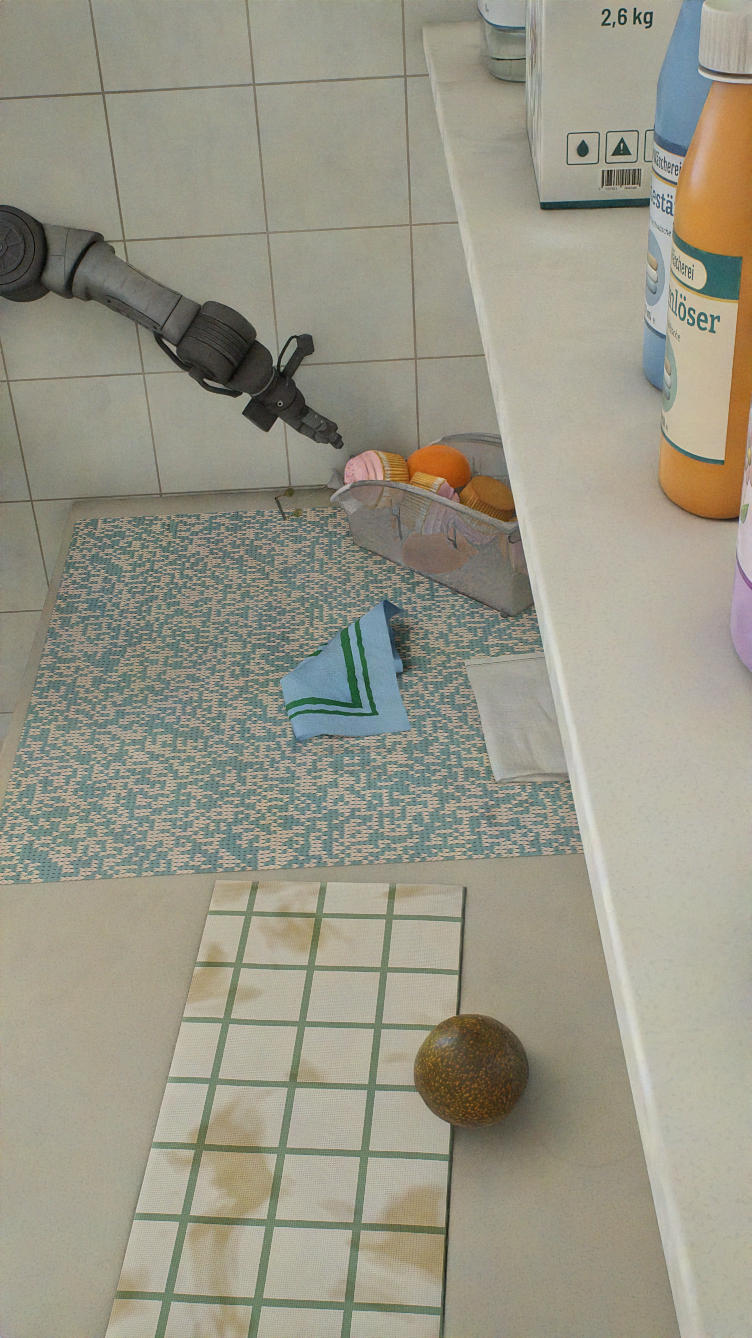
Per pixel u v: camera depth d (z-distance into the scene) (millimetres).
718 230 613
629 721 569
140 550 1684
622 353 839
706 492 677
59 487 1783
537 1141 1022
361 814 1302
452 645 1503
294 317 1672
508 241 991
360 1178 1002
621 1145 1016
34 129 1553
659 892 495
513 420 778
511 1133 1028
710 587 642
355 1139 1027
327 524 1711
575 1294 929
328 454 1767
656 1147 416
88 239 1504
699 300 634
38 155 1568
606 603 635
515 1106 991
